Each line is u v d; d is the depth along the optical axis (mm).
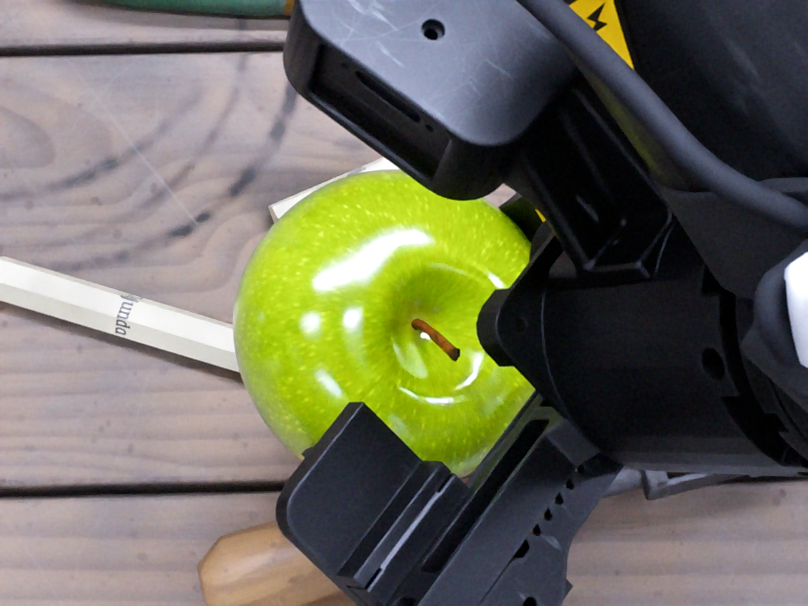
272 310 458
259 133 623
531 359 378
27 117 625
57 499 580
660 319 347
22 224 611
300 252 459
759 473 358
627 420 366
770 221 274
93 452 584
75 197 615
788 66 274
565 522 393
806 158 280
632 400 361
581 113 346
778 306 269
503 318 376
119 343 597
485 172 343
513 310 377
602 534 575
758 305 270
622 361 358
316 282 454
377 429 389
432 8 339
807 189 273
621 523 576
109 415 588
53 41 636
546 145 348
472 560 375
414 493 385
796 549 574
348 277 453
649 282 351
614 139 346
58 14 639
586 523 576
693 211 297
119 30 637
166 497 580
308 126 624
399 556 381
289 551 543
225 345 584
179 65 632
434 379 462
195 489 584
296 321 454
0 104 627
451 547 383
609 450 383
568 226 356
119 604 567
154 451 584
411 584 377
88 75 631
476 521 386
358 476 387
